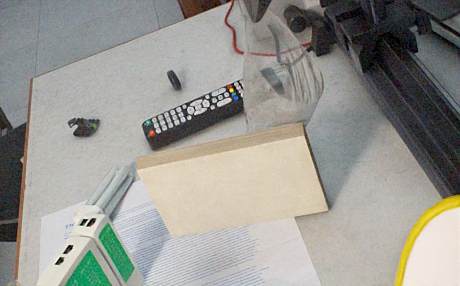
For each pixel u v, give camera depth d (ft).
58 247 2.820
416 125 2.411
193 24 3.927
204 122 3.103
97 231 2.301
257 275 2.384
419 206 2.395
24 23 12.491
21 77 10.889
